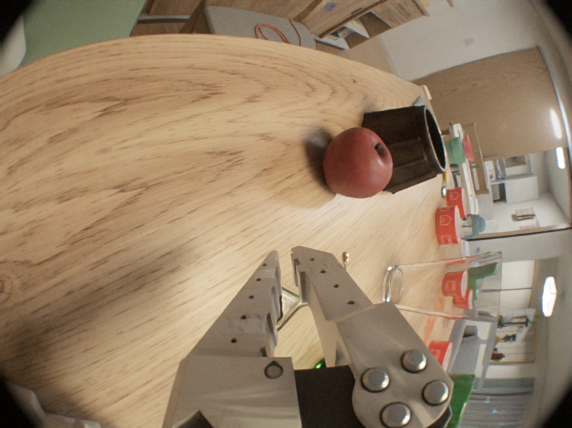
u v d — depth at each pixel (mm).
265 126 201
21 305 66
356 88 321
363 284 272
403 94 478
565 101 1035
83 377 83
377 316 56
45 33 181
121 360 105
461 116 2151
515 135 1727
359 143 195
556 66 936
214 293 156
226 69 179
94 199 111
